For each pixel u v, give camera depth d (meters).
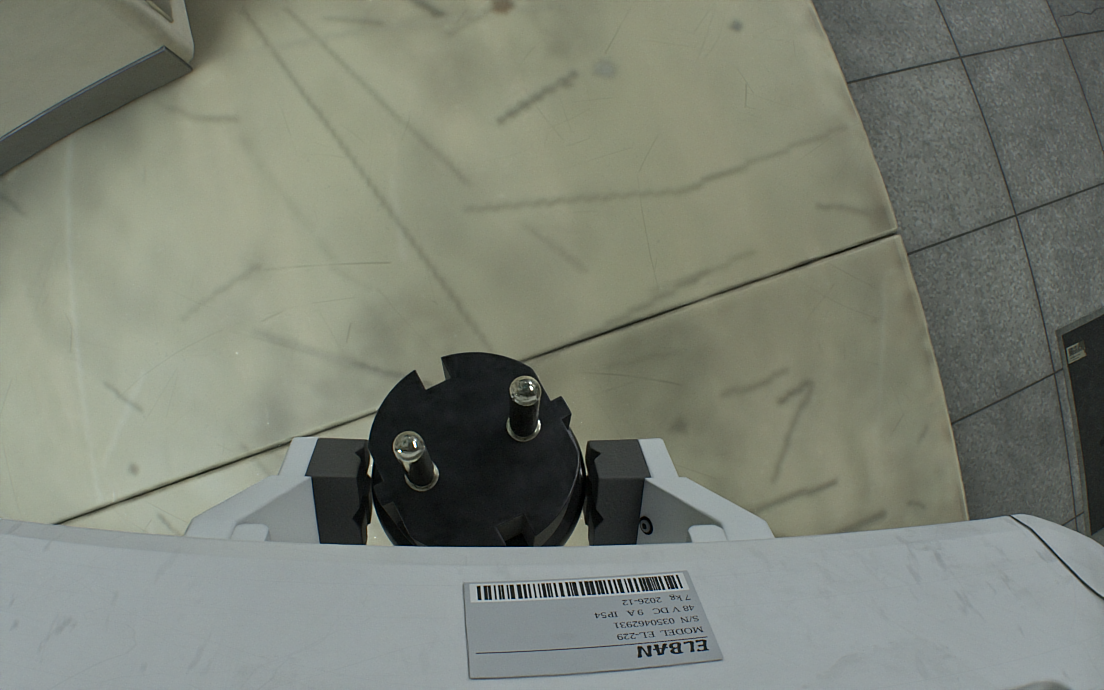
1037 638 0.083
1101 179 1.190
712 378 0.255
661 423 0.255
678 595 0.094
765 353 0.255
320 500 0.137
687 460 0.256
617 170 0.249
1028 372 1.207
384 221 0.248
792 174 0.251
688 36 0.247
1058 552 0.098
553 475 0.131
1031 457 1.218
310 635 0.085
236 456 0.251
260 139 0.244
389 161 0.246
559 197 0.249
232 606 0.088
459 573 0.098
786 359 0.255
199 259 0.246
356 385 0.251
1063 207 1.191
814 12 0.248
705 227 0.251
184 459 0.250
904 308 0.256
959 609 0.090
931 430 0.259
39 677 0.072
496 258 0.250
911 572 0.098
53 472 0.249
